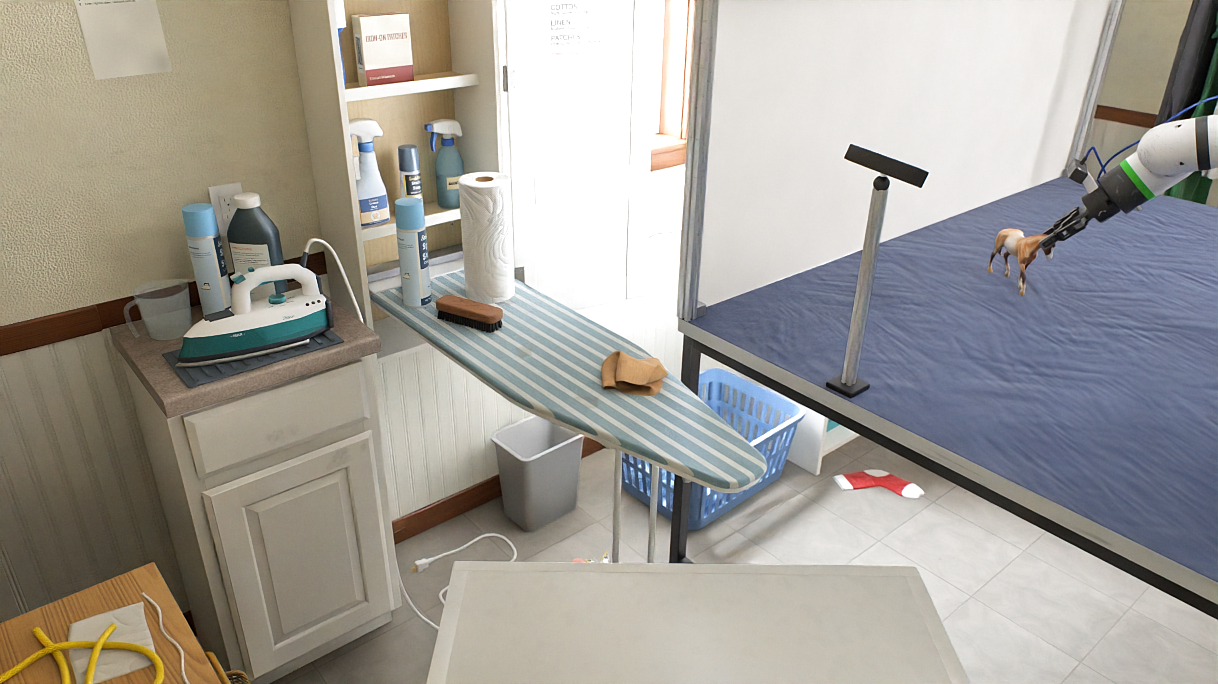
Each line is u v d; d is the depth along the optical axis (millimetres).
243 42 1822
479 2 1976
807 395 1709
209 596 1893
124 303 1854
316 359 1755
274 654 1991
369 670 2177
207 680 1203
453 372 2511
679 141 2731
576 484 2706
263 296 1889
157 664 1214
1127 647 2290
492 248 1959
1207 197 3606
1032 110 2684
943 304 2033
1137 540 1291
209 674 1212
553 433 2761
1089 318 1979
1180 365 1785
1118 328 1935
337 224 1994
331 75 1788
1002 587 2482
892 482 2907
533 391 1671
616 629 1298
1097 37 2790
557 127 2129
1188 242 2438
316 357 1754
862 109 2107
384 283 2115
